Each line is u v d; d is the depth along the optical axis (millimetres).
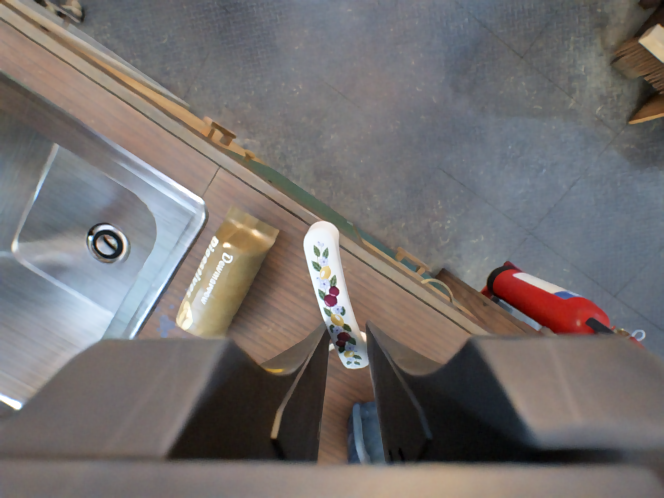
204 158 253
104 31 1038
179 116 632
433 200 1140
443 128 1083
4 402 309
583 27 1002
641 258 1171
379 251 723
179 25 1029
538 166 1104
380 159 1111
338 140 1100
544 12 995
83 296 468
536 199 1131
